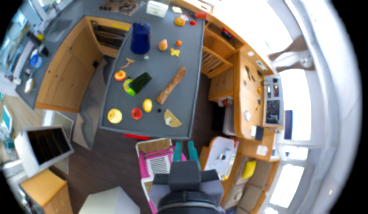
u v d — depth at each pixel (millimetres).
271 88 1282
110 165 1246
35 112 727
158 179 108
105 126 551
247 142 1568
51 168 739
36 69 310
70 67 724
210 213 50
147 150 1299
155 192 87
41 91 386
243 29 1160
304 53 663
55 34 452
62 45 468
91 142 1187
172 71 750
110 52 1231
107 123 566
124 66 636
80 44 722
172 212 53
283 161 1219
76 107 1084
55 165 807
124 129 600
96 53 1139
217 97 1599
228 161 1499
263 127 1351
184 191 77
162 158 1274
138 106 645
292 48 783
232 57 1480
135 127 625
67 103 851
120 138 1365
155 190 90
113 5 612
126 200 1088
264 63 1268
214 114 1882
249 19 1533
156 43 732
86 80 1165
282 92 1098
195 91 782
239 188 1496
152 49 716
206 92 1938
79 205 798
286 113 1342
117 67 619
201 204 62
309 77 667
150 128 656
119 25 717
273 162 1359
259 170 1516
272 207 828
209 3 982
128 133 592
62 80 656
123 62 635
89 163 1120
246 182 1670
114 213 636
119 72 596
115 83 607
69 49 590
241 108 1163
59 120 998
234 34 1073
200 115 1840
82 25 582
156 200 82
